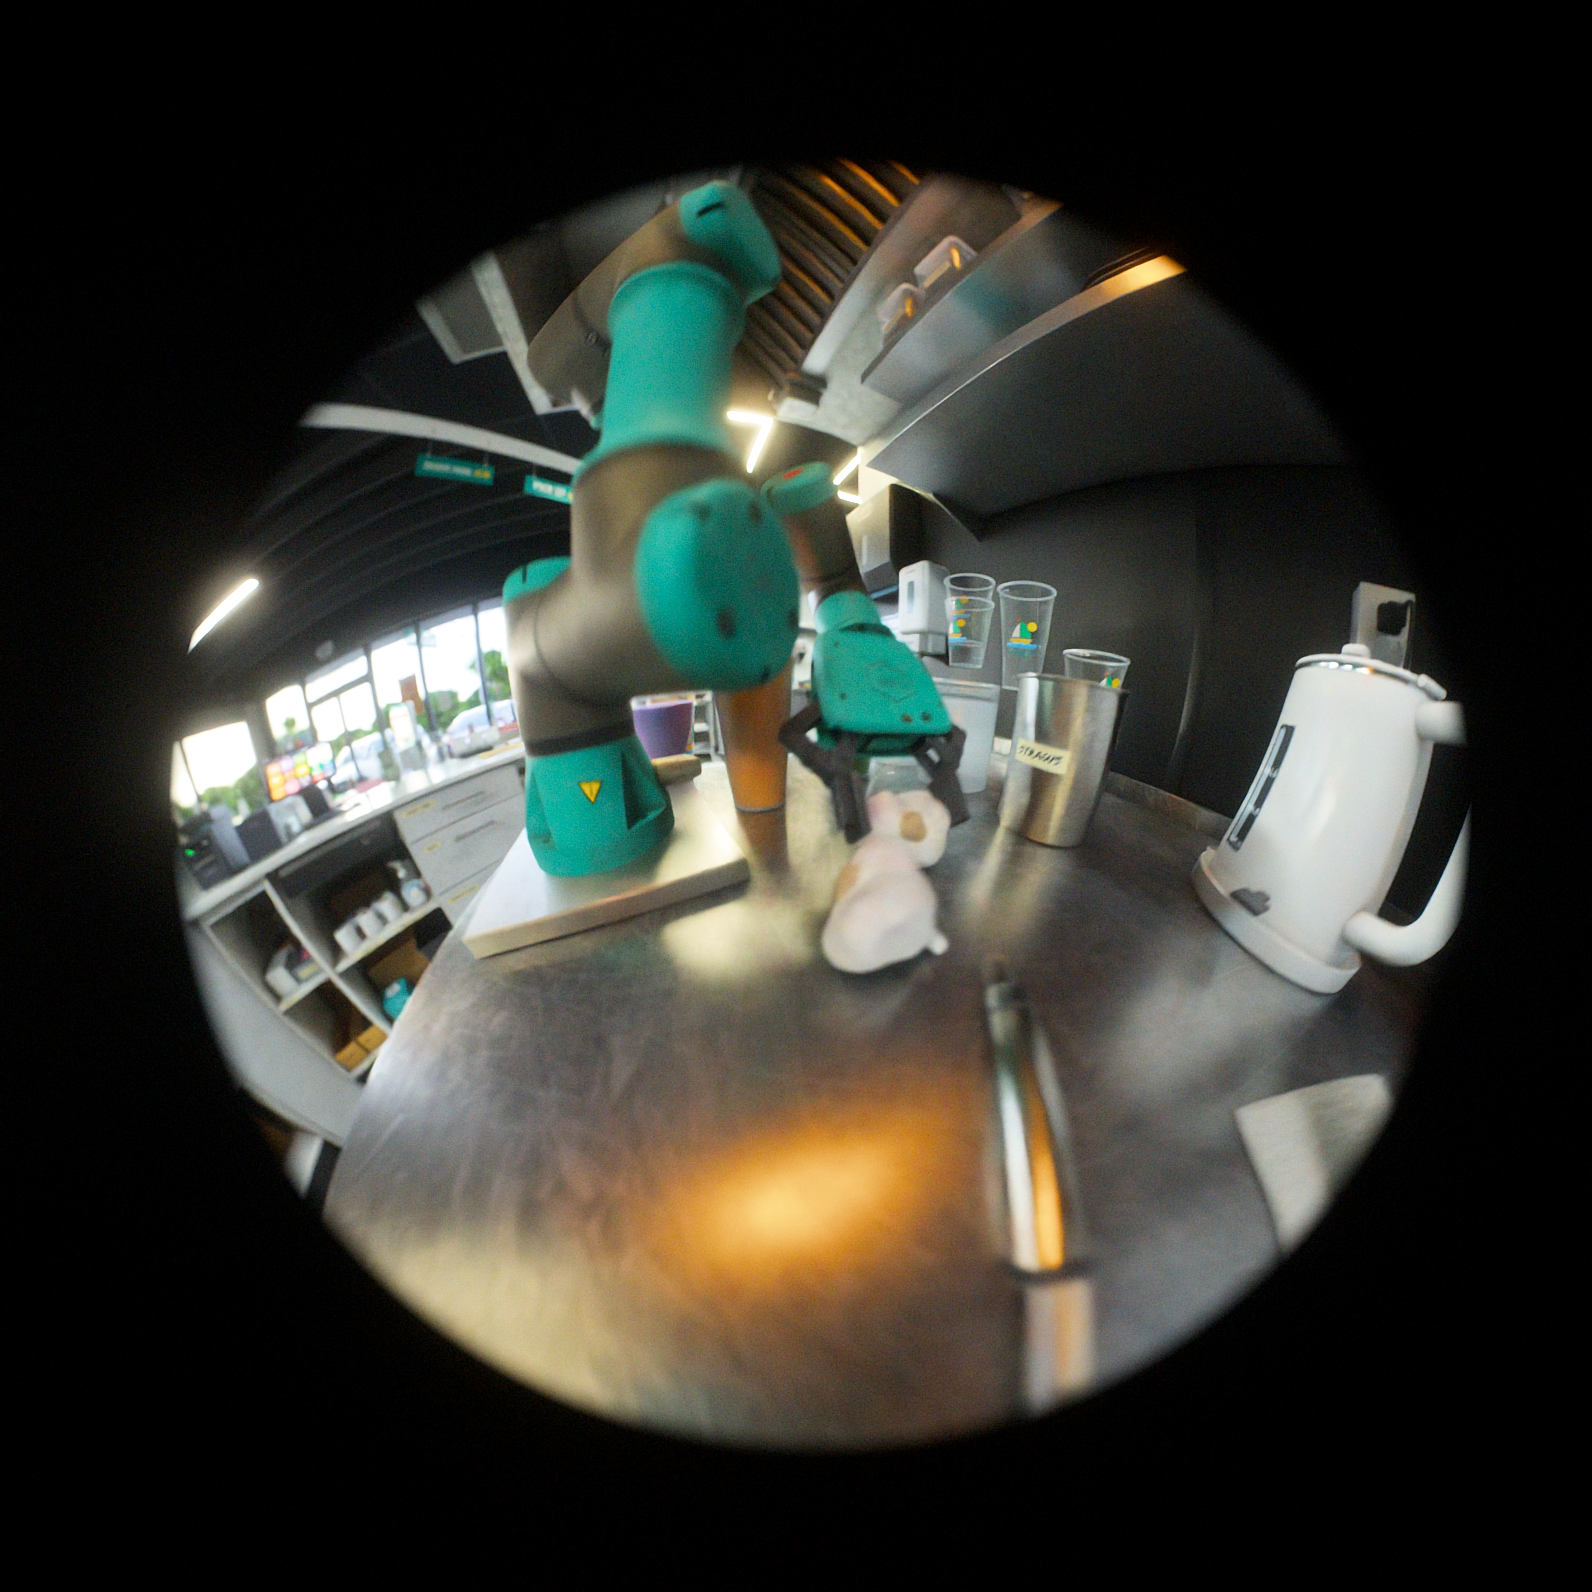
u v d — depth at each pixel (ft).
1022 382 0.352
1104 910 0.497
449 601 5.614
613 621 0.269
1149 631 0.875
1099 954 0.397
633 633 0.275
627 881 0.540
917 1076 0.278
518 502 4.228
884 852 0.454
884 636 0.739
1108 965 0.370
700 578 0.237
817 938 0.508
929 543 2.003
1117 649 1.067
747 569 0.296
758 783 0.952
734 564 0.274
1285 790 0.223
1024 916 0.522
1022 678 0.756
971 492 1.204
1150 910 0.463
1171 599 0.711
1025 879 0.634
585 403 0.214
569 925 0.447
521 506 4.358
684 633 0.264
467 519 3.500
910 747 0.776
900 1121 0.229
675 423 0.178
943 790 0.704
